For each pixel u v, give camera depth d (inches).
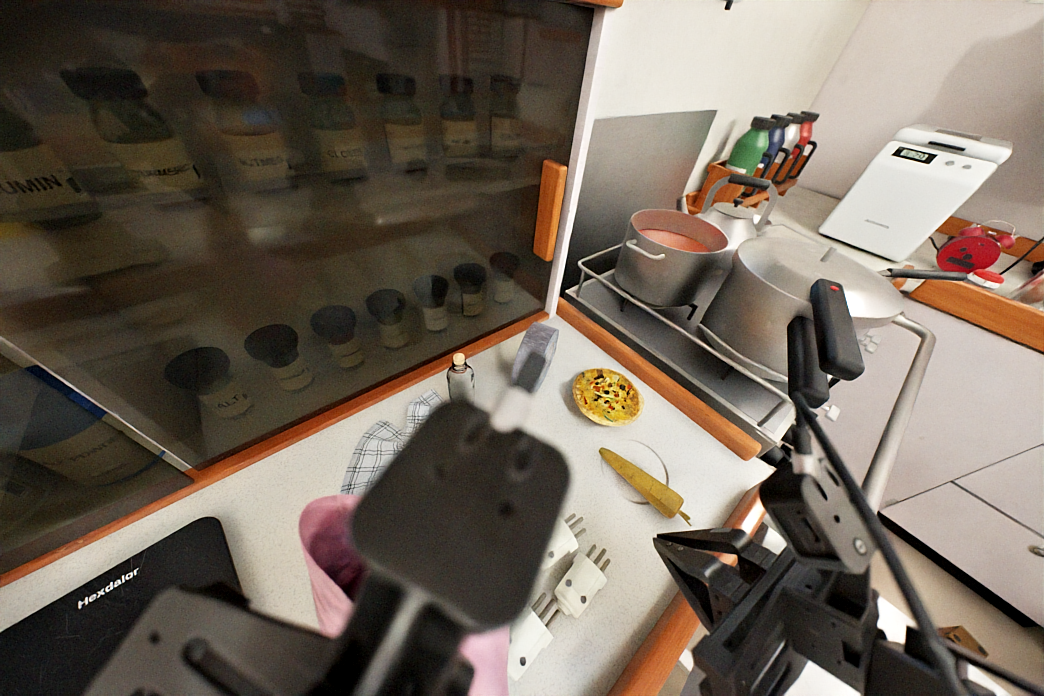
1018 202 43.77
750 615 8.15
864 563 6.37
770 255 20.72
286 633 3.81
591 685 11.92
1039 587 39.92
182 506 14.76
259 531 14.35
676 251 23.93
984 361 35.99
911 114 47.43
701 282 26.20
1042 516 37.36
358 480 16.14
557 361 23.25
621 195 35.09
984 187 45.28
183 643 3.77
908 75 46.29
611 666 12.32
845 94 51.38
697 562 9.53
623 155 31.44
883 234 39.22
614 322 27.90
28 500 13.83
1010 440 36.88
